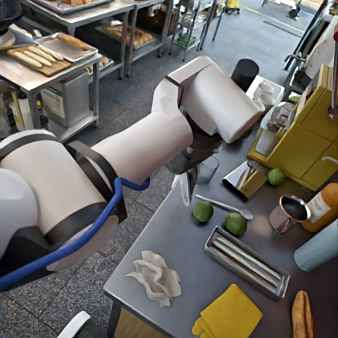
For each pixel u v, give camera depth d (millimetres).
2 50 1546
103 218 223
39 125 1472
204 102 357
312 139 897
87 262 1379
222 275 706
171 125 316
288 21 5763
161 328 591
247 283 708
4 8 1642
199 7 2769
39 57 1404
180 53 3329
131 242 1508
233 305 643
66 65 1446
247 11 5490
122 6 2029
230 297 655
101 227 232
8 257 194
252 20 5119
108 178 274
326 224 841
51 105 1743
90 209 233
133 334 827
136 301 614
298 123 887
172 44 3136
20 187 213
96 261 1393
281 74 3649
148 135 306
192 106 381
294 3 5927
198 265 709
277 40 4645
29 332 1131
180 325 602
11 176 215
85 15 1758
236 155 1056
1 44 1561
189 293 655
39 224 221
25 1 1703
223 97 345
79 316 1057
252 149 1070
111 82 2537
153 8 2377
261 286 684
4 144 243
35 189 229
